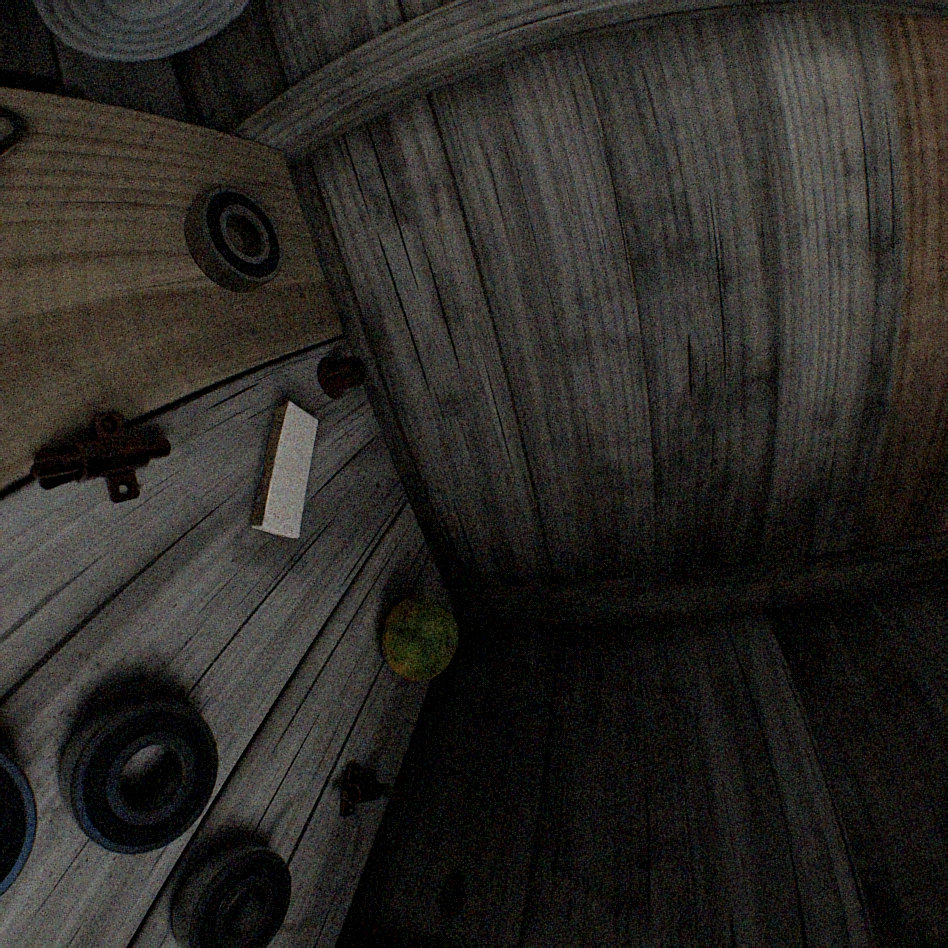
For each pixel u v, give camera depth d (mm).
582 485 415
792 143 206
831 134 189
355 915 216
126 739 105
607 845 239
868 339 258
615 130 243
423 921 211
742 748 271
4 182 81
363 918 214
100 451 104
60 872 67
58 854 70
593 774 301
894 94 152
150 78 199
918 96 143
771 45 169
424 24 189
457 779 330
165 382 167
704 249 271
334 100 230
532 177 275
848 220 219
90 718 102
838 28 139
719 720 304
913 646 265
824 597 356
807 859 168
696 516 401
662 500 404
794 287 265
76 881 71
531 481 424
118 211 135
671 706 332
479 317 346
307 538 260
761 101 197
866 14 122
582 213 280
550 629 476
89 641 114
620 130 241
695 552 425
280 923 130
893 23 119
